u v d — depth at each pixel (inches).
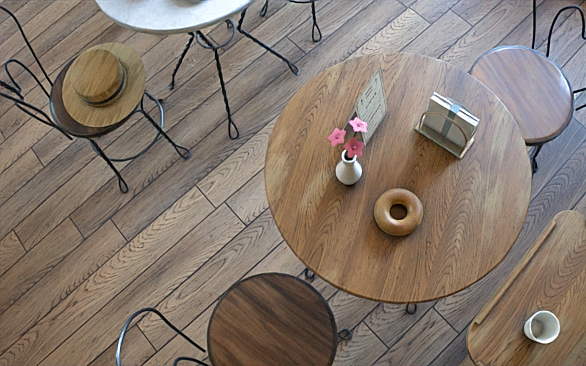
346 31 83.98
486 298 66.15
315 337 49.70
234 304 51.73
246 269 71.26
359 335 66.36
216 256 72.40
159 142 80.08
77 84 60.35
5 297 73.36
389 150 43.98
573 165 71.39
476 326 37.53
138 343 68.94
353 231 41.75
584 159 71.52
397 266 40.31
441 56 80.39
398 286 39.72
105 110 61.74
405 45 81.82
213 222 74.30
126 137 81.11
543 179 71.18
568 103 55.75
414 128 44.35
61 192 78.83
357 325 66.87
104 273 73.18
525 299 37.80
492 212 41.00
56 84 64.45
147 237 74.53
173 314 69.97
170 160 78.71
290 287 51.77
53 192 78.99
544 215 69.26
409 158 43.52
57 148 81.90
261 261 71.45
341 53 82.47
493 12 82.59
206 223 74.35
